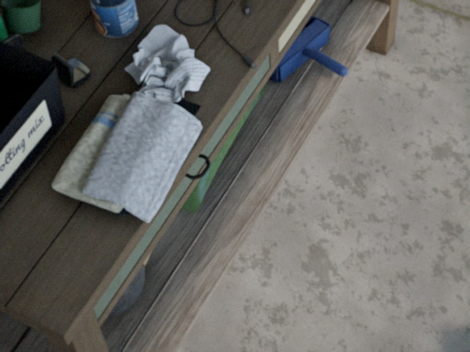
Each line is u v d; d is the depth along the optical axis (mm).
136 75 1882
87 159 1741
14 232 1698
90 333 1768
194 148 1786
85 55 1932
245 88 2037
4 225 1708
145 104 1790
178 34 1939
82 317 1614
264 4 1989
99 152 1751
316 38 2721
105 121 1785
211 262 2386
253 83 2070
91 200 1691
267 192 2498
